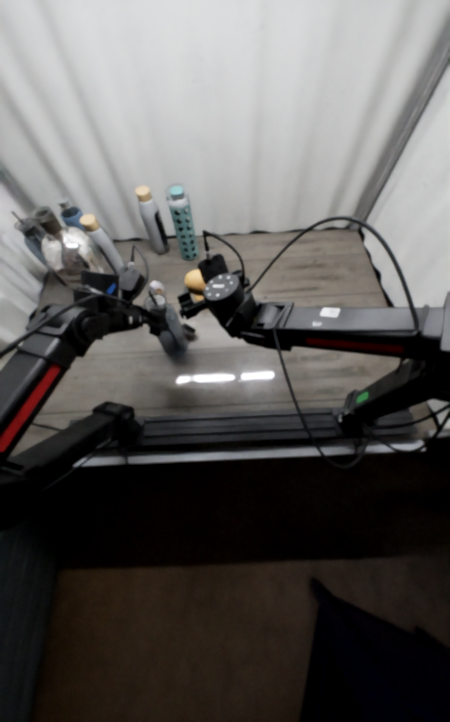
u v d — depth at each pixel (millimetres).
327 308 344
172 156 765
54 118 672
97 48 564
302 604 1105
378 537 1200
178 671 1028
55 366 333
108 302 409
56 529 1180
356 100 662
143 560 1192
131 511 1283
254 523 1242
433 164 647
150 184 844
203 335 817
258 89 634
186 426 651
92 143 732
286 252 969
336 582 1133
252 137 723
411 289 761
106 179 823
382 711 555
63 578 1173
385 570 1146
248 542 1209
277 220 970
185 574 1164
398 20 542
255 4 515
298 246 981
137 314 501
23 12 517
